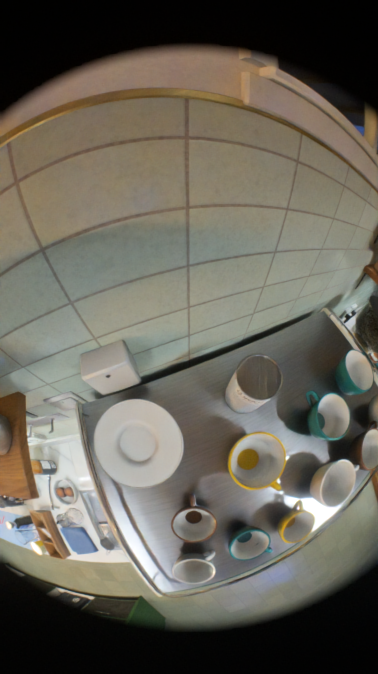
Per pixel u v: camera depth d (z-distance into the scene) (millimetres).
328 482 205
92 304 196
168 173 115
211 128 83
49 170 67
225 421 306
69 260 141
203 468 257
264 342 406
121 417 257
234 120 76
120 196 117
